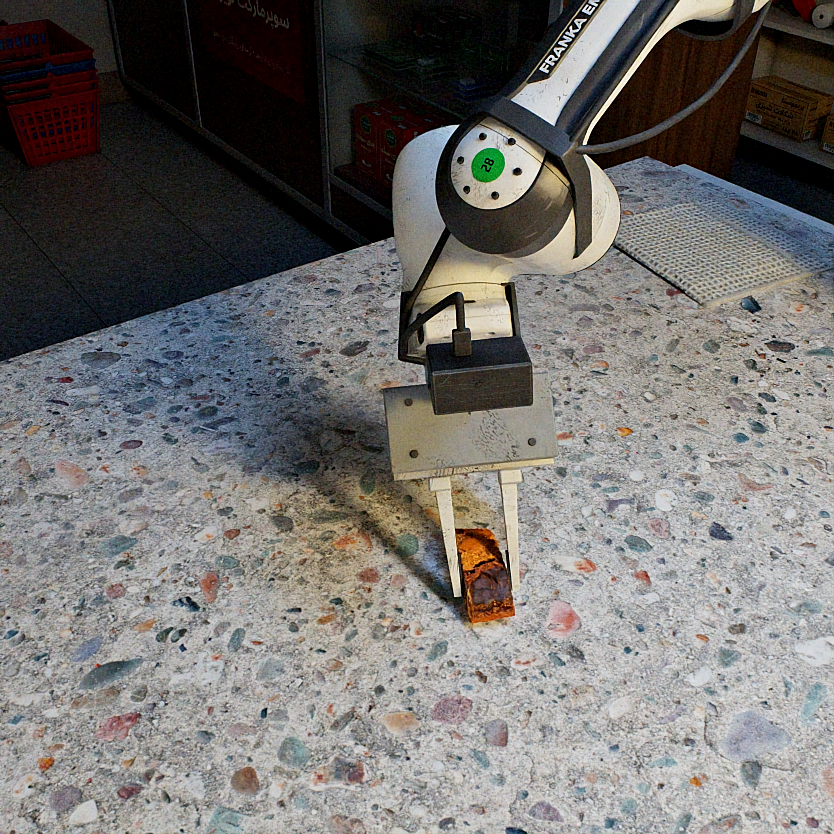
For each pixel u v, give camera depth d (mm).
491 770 653
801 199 3135
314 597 776
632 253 1243
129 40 3550
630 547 824
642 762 658
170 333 1093
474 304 709
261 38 2707
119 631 746
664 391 1010
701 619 761
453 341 637
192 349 1067
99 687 704
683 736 675
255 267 2734
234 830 617
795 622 759
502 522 848
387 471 902
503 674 717
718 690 707
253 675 714
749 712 691
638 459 919
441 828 619
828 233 1310
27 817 623
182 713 687
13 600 771
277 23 2604
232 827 618
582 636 746
